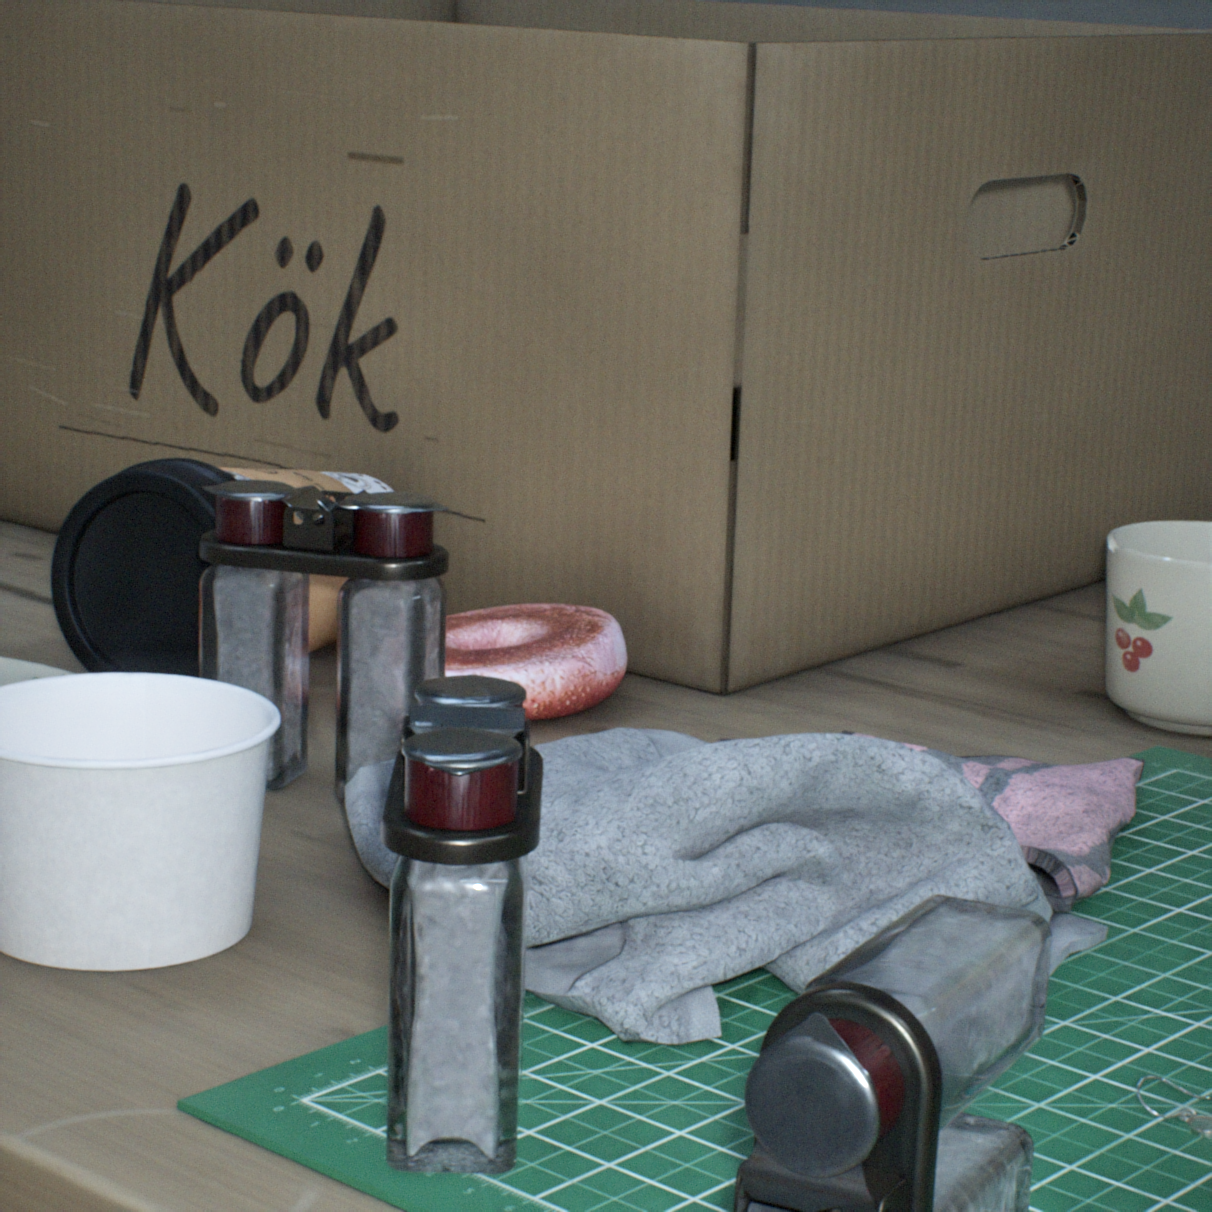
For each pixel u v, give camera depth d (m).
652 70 1.046
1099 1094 0.713
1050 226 1.391
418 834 0.635
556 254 1.089
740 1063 0.724
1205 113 1.278
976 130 1.137
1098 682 1.113
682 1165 0.664
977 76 1.130
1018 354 1.193
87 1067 0.714
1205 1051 0.742
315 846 0.888
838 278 1.081
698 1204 0.644
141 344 1.248
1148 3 3.164
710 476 1.058
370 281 1.154
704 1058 0.727
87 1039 0.732
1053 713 1.067
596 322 1.082
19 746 0.829
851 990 0.544
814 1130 0.531
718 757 0.744
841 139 1.066
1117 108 1.218
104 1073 0.711
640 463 1.079
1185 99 1.262
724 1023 0.750
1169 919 0.841
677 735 0.877
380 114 1.135
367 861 0.830
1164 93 1.246
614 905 0.733
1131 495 1.288
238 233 1.198
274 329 1.194
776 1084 0.533
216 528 0.932
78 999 0.758
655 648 1.088
